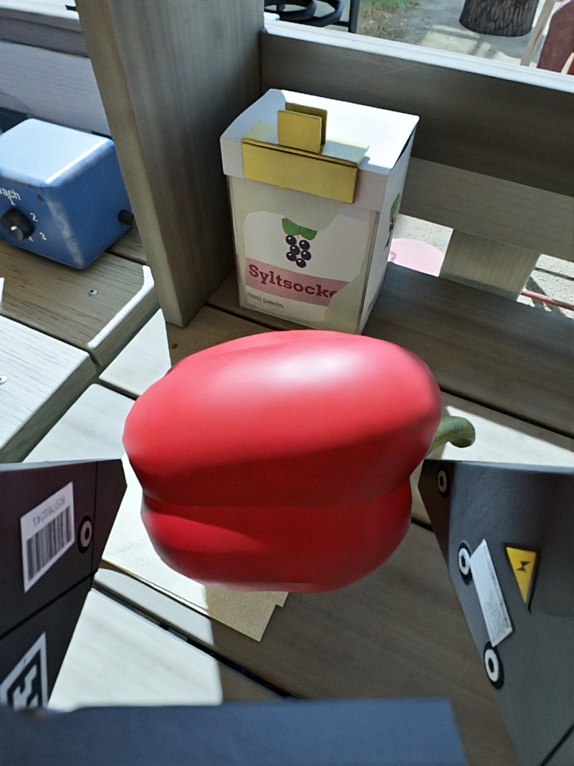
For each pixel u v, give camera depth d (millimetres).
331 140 260
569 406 330
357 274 312
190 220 322
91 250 394
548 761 74
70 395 352
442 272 427
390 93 306
